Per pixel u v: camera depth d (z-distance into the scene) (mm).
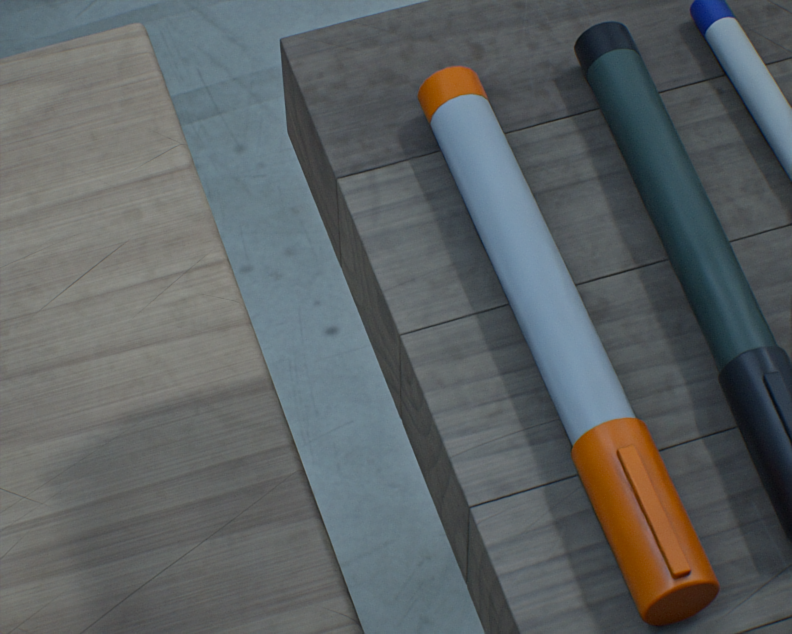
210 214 678
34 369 647
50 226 676
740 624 462
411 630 1564
